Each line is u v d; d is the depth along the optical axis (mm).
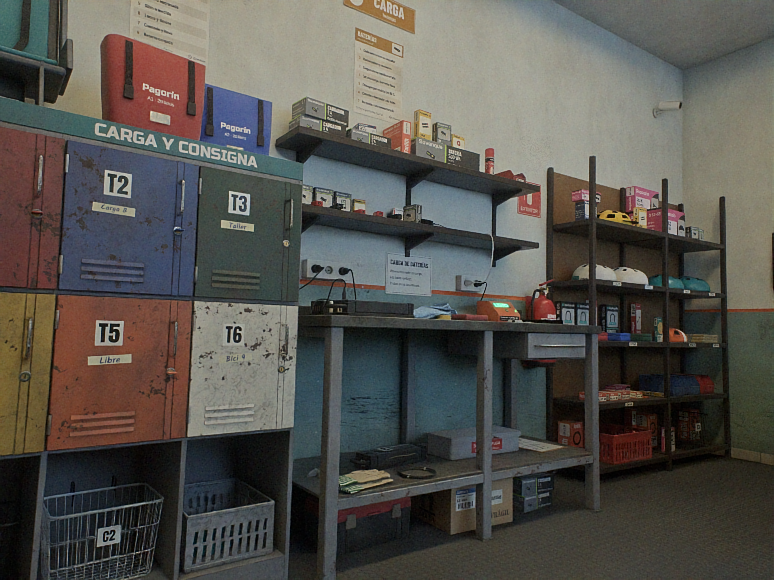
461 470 2340
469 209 3180
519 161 3441
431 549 2224
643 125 4256
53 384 1533
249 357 1850
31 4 1885
